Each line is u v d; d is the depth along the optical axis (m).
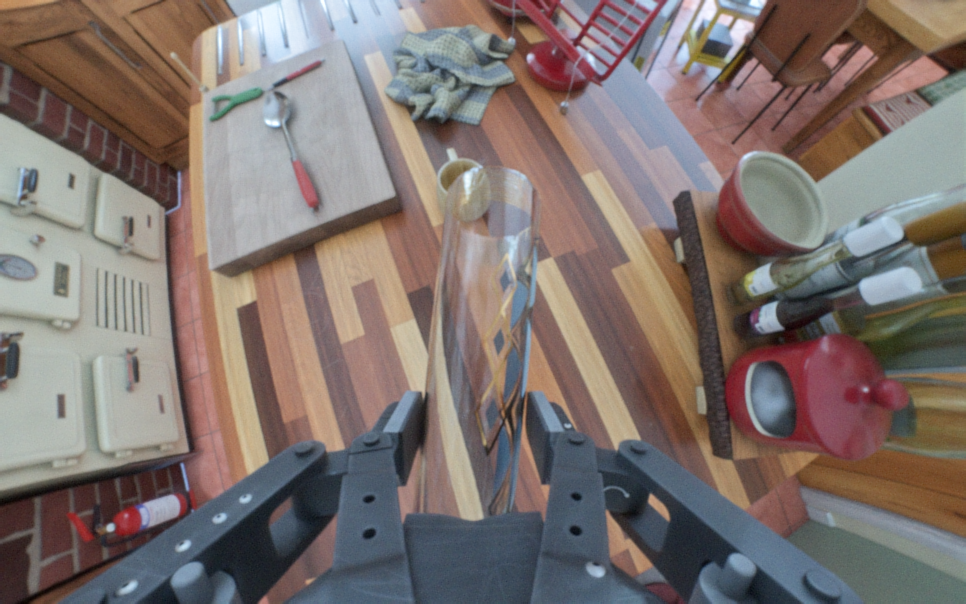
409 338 0.446
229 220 0.450
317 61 0.527
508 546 0.052
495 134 0.537
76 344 0.880
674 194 0.504
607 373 0.430
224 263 0.434
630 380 0.427
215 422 1.276
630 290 0.461
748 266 0.390
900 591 0.713
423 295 0.462
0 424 0.619
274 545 0.060
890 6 0.943
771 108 1.735
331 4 0.662
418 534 0.055
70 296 0.874
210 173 0.476
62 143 1.005
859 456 0.220
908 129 0.526
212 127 0.504
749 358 0.329
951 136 0.480
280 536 0.069
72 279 0.896
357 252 0.481
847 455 0.221
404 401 0.115
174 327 1.377
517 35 0.612
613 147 0.529
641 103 0.559
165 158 1.467
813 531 1.061
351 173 0.467
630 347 0.439
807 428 0.236
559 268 0.471
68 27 0.869
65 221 0.925
